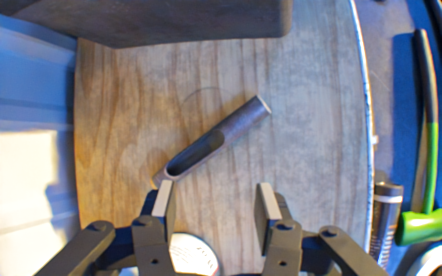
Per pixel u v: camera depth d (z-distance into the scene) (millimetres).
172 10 188
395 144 459
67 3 158
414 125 448
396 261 451
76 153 304
